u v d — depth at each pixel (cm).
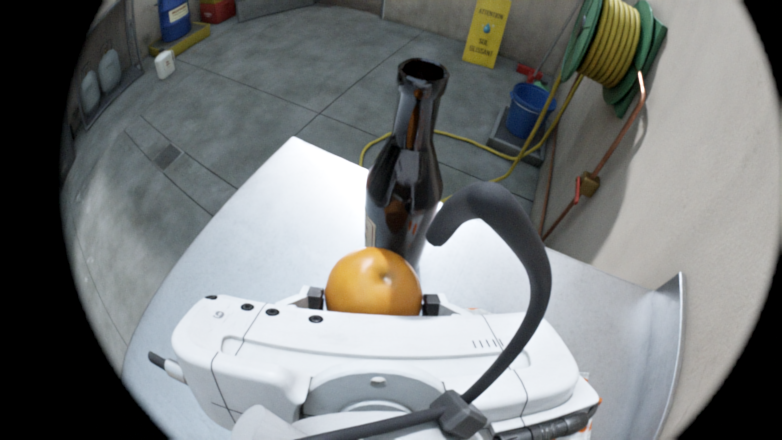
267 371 8.3
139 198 117.1
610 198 67.4
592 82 121.5
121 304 76.8
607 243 59.8
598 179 78.3
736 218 21.6
